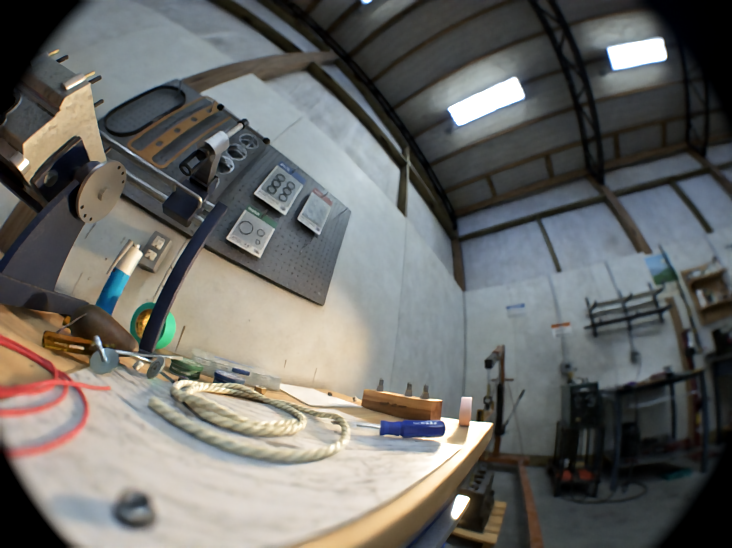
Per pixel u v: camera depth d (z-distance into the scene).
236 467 0.087
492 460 1.275
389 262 1.354
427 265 1.876
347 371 0.882
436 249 2.565
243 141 0.657
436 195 3.056
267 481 0.085
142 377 0.145
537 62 1.167
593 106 0.972
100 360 0.091
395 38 1.625
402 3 1.135
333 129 1.388
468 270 3.029
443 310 1.982
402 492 0.100
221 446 0.102
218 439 0.104
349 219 1.126
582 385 0.874
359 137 1.693
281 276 0.719
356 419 0.331
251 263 0.636
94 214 0.117
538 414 1.388
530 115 1.829
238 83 0.649
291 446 0.154
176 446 0.076
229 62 0.592
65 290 0.171
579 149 1.749
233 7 0.574
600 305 1.282
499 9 0.788
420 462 0.157
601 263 1.450
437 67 1.845
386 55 1.889
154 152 0.359
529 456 1.200
